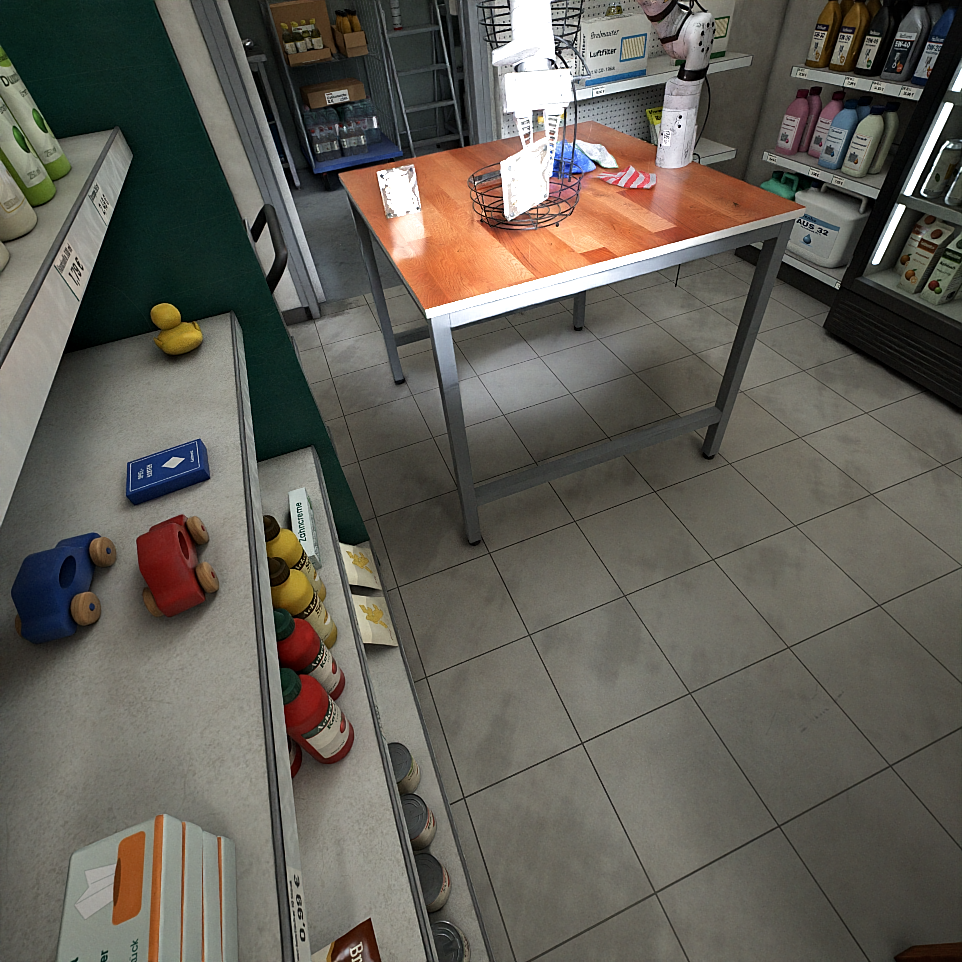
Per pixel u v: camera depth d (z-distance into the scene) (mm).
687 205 1298
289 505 1116
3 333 337
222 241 899
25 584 496
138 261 874
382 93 4552
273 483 1167
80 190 550
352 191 1594
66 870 387
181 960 289
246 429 737
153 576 502
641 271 1193
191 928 304
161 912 285
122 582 565
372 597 1364
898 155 1772
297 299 2688
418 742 1142
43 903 374
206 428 739
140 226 844
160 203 833
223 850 368
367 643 1314
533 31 879
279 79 4243
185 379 831
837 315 2173
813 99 2317
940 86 1607
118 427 759
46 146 568
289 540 828
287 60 3618
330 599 946
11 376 313
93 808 414
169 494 653
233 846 382
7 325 345
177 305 940
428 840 994
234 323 942
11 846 401
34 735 458
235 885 367
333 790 732
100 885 294
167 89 749
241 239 908
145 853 303
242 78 2092
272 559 732
